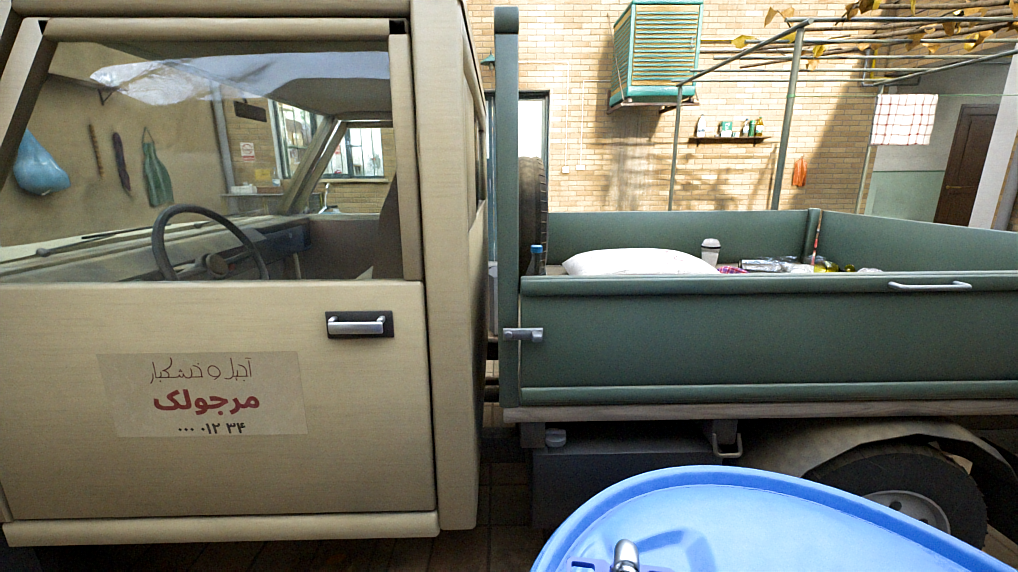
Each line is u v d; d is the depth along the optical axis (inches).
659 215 91.95
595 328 35.88
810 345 36.64
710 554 15.65
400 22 29.26
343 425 36.57
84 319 33.81
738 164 219.30
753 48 115.88
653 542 16.58
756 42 114.09
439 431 36.89
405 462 37.59
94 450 36.69
